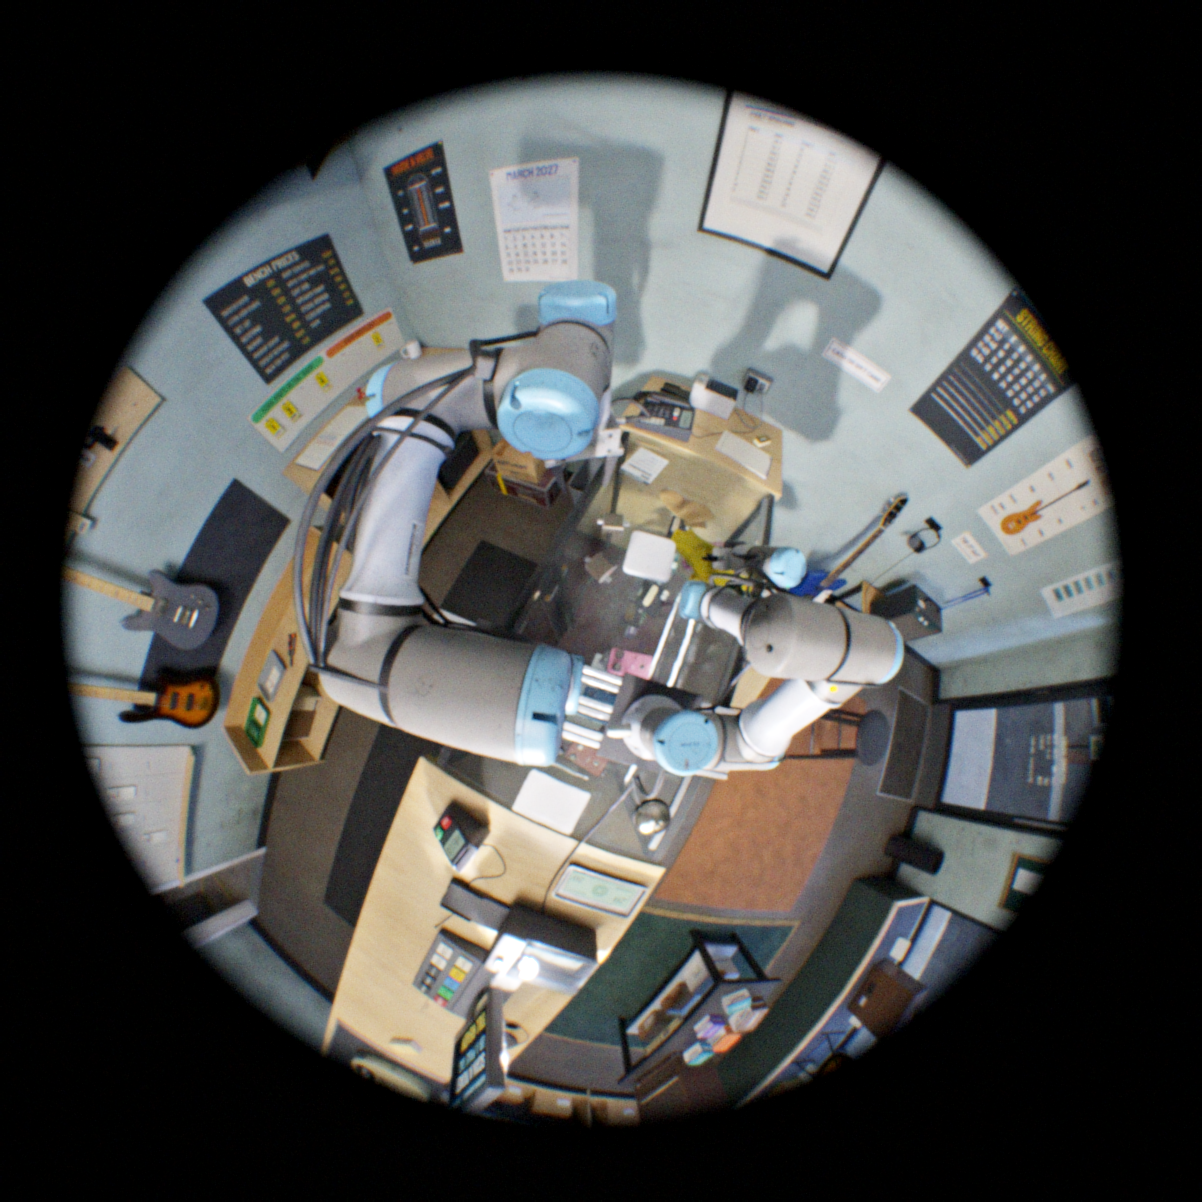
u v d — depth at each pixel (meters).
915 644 1.431
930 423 0.470
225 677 0.727
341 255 0.397
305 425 0.802
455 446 1.594
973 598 0.791
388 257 0.564
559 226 0.464
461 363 0.131
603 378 0.157
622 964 0.867
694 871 1.124
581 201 0.366
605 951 0.358
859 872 0.986
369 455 0.127
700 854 1.163
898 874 0.833
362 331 0.766
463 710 0.128
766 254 0.366
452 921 0.366
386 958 0.278
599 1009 0.688
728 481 0.847
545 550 1.735
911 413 0.501
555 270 0.640
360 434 0.098
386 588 0.147
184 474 0.351
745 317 0.593
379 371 0.134
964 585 0.797
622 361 0.969
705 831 1.213
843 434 0.762
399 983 0.243
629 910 0.402
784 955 0.789
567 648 1.386
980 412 0.292
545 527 1.790
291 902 0.713
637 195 0.319
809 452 0.929
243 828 0.709
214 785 0.576
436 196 0.321
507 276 0.688
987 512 0.482
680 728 0.334
